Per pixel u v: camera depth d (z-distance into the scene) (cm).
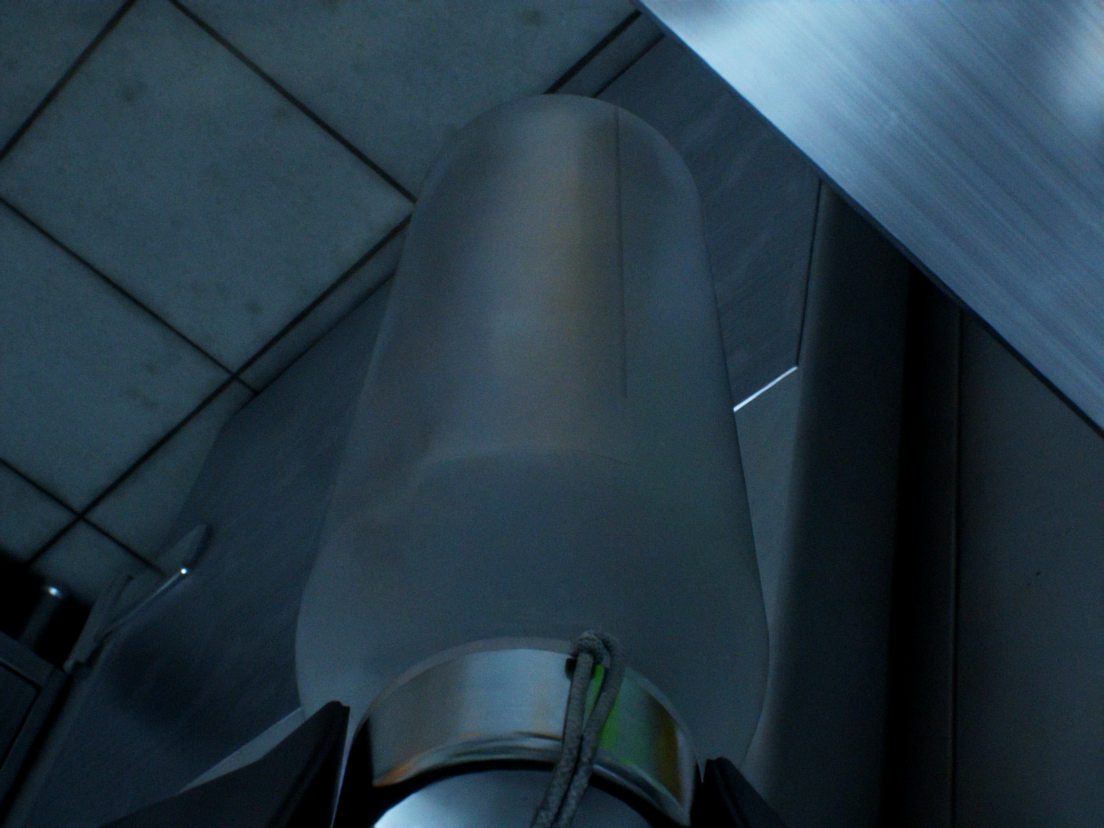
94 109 158.7
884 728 72.0
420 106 152.5
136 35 153.0
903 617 78.9
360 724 21.6
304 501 136.2
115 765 130.5
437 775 19.4
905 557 81.8
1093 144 45.7
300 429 151.4
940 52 44.9
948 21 44.3
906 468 86.7
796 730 67.8
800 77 46.0
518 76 149.0
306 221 162.5
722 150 112.8
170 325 173.6
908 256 49.0
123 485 189.0
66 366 179.4
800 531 75.6
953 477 83.0
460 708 20.0
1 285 174.0
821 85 46.0
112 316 174.1
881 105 46.1
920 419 88.6
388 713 20.8
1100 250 47.7
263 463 153.9
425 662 21.2
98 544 195.7
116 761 131.0
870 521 79.6
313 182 159.6
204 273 168.5
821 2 44.6
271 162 159.0
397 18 147.5
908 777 71.5
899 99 45.9
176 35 152.3
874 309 90.8
